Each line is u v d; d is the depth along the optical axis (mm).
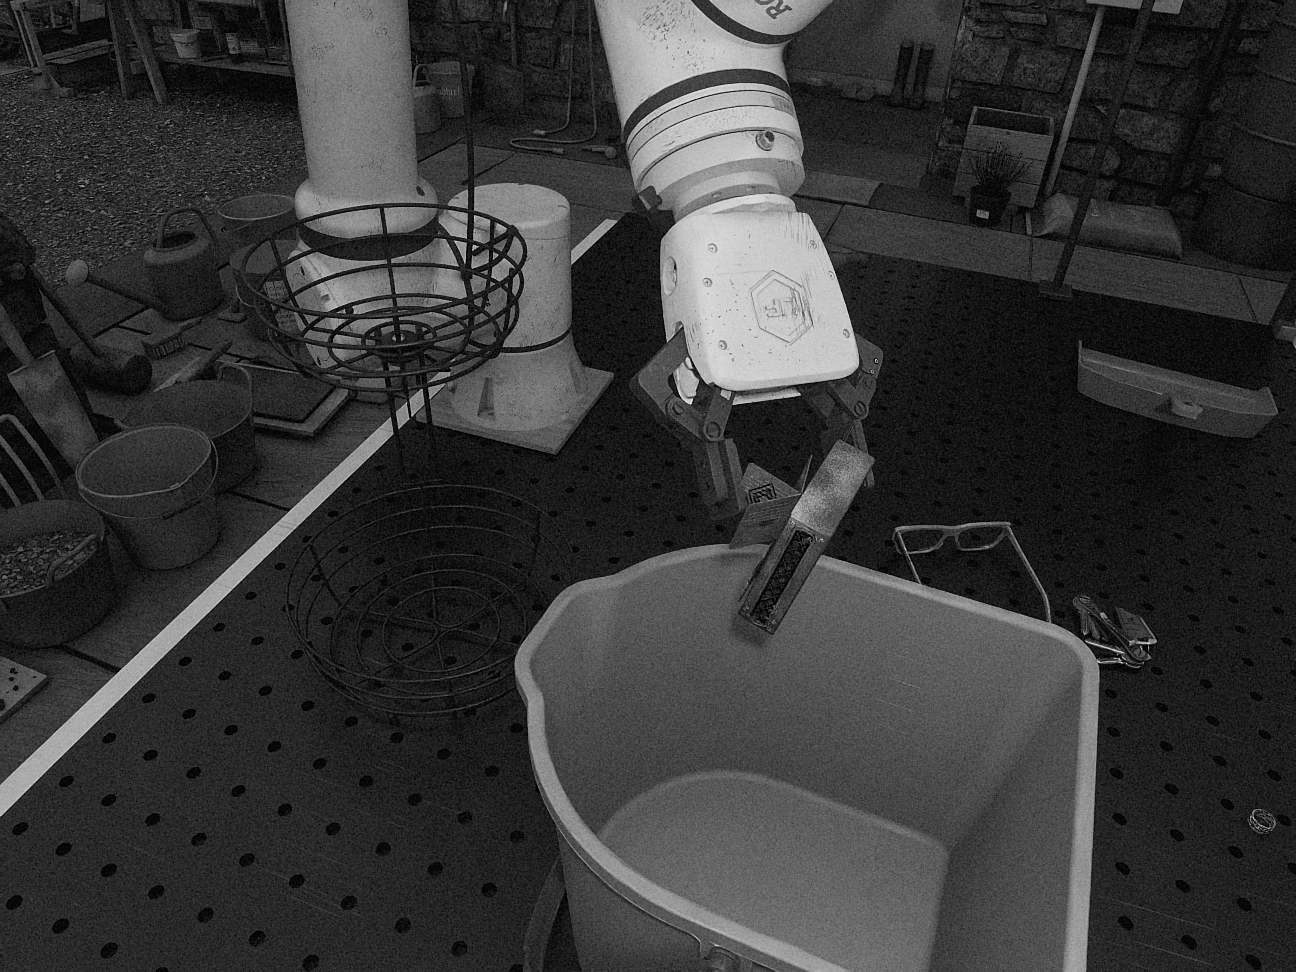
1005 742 670
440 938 686
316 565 920
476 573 996
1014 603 1014
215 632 928
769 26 454
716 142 468
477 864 736
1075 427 1304
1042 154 4203
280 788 785
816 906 713
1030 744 639
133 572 2188
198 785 783
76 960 658
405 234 807
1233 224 3998
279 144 4904
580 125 5354
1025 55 4358
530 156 4859
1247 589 1036
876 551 1069
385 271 977
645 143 488
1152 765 835
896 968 675
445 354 3096
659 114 478
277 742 826
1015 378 1413
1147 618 993
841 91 6274
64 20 6381
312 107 877
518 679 561
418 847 746
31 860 719
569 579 916
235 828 752
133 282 3474
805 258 496
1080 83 4285
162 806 765
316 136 897
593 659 650
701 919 442
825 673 712
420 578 1004
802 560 443
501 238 1064
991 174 4171
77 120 5209
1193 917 716
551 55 5232
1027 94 4475
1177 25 4067
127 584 2154
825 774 774
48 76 5556
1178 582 1042
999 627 622
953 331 1534
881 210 4400
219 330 3187
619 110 512
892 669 682
